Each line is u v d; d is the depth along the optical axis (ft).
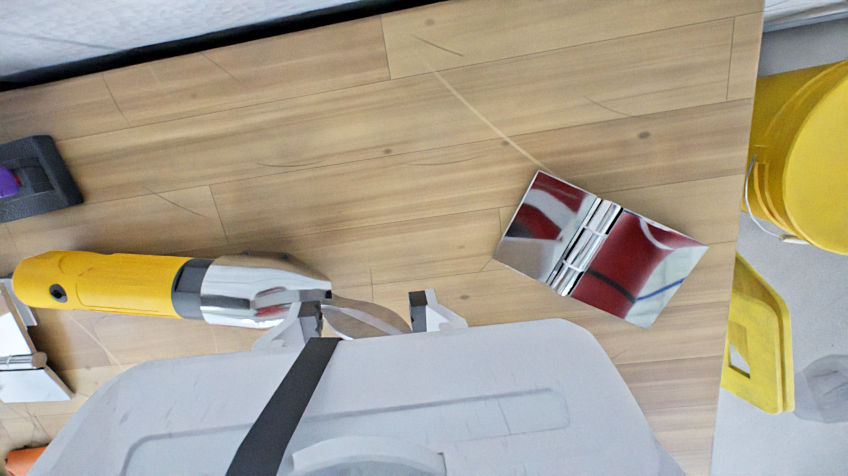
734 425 4.276
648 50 0.677
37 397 1.023
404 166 0.774
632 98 0.704
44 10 0.523
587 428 0.376
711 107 0.700
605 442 0.361
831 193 2.092
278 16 0.715
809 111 1.975
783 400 1.869
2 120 0.799
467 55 0.699
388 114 0.743
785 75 2.426
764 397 1.896
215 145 0.786
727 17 0.653
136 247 0.876
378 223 0.817
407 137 0.754
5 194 0.718
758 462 4.420
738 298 1.825
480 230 0.807
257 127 0.768
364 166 0.779
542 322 0.531
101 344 0.974
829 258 3.590
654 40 0.671
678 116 0.709
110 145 0.801
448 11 0.678
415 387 0.434
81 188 0.837
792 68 3.104
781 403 1.834
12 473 1.107
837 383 4.016
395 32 0.695
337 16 0.778
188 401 0.430
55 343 0.984
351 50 0.710
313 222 0.827
